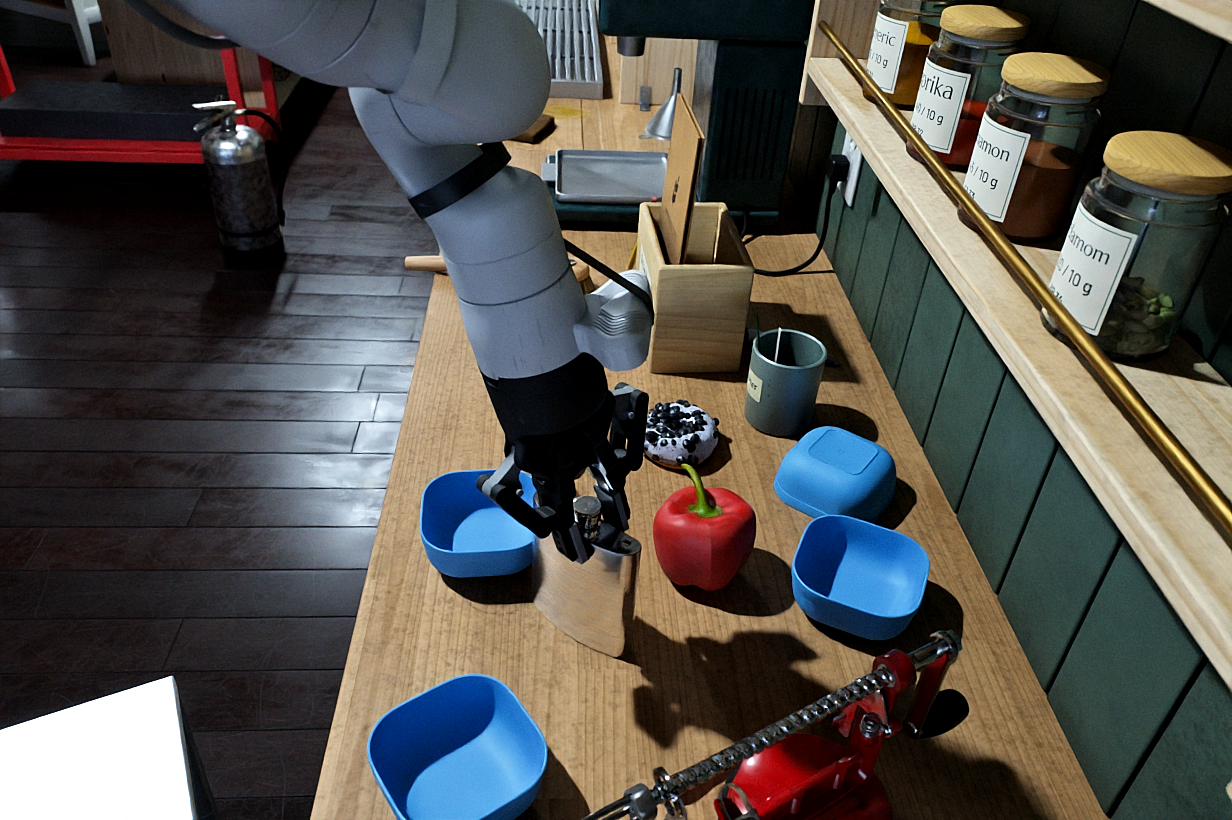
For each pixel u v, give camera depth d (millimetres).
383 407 2452
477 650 720
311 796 1582
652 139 1611
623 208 1301
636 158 1438
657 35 1170
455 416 955
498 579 779
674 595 775
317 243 3165
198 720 1686
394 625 736
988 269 617
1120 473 452
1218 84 538
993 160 632
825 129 1299
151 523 2073
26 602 1881
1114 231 500
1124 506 439
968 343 845
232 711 1704
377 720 667
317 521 2102
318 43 397
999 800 644
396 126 494
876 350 1080
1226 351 527
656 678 708
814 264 1267
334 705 1724
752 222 1319
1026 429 742
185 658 1791
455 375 1014
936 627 764
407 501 850
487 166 517
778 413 937
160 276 2932
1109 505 450
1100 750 641
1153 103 594
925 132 748
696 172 925
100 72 4399
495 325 546
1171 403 502
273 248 3017
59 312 2737
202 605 1896
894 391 1032
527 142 1563
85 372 2509
